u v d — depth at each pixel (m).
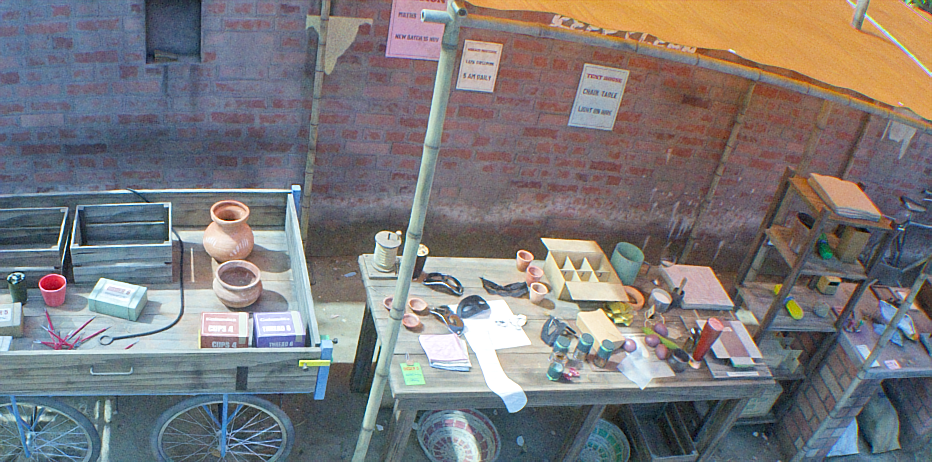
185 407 3.049
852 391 2.957
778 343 3.308
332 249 4.543
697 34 1.725
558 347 2.848
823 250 2.822
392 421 3.050
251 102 3.827
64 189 4.165
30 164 4.035
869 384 2.996
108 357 2.678
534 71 3.679
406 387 2.818
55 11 3.402
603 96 3.765
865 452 3.566
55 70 3.636
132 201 3.375
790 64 1.719
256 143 4.006
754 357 2.913
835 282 3.198
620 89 3.725
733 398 2.958
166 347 2.957
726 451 3.594
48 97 3.748
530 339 3.014
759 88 3.637
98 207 3.257
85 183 4.147
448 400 2.859
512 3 1.662
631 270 3.211
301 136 3.985
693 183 4.180
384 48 3.608
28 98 3.743
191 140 3.984
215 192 3.359
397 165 4.129
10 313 2.966
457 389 2.816
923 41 2.521
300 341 2.801
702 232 4.463
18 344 2.951
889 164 3.938
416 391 2.805
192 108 3.844
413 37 3.557
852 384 2.940
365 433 2.913
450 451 3.593
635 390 2.858
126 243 3.378
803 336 3.419
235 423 3.692
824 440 3.325
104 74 3.672
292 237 3.247
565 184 4.213
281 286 3.217
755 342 3.091
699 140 3.944
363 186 4.225
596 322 2.999
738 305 3.593
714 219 4.383
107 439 3.606
